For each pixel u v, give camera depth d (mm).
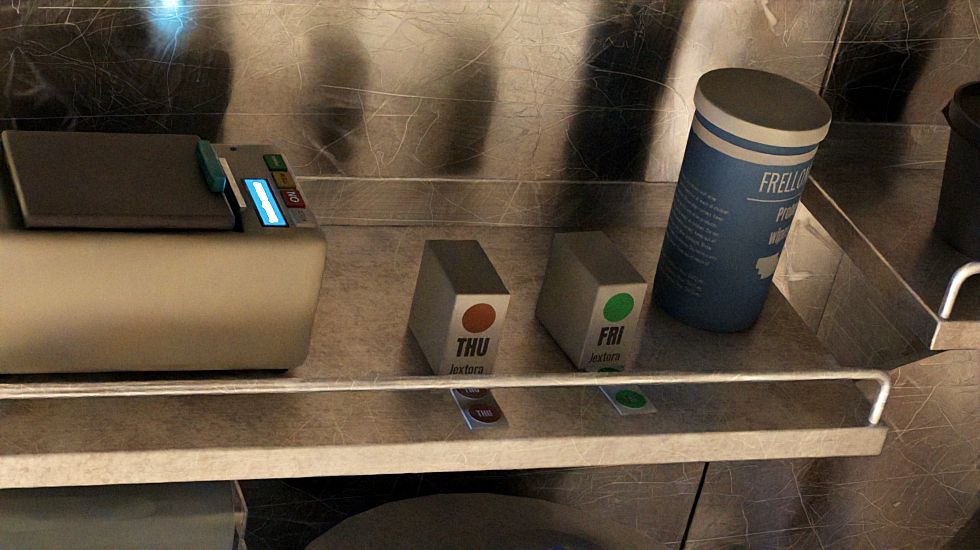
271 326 1169
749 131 1258
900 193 1451
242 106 1295
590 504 1568
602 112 1383
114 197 1129
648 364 1286
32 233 1098
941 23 1432
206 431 1136
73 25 1231
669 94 1392
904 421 1627
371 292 1296
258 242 1141
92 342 1138
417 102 1333
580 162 1399
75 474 1103
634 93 1383
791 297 1522
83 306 1124
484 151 1370
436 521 1437
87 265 1111
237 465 1134
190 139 1203
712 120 1271
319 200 1346
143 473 1117
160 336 1150
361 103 1321
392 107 1330
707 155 1284
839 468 1632
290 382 1124
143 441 1117
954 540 1720
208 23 1258
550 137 1380
